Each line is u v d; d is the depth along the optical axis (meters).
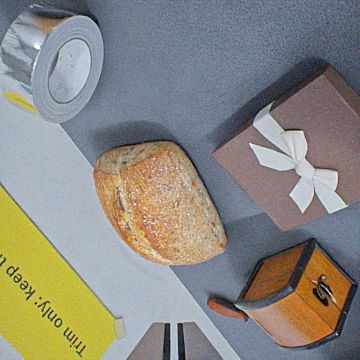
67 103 0.594
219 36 0.516
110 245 0.853
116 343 0.824
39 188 0.782
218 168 0.643
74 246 0.805
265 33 0.486
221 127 0.595
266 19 0.476
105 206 0.676
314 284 0.602
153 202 0.619
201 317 0.967
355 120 0.466
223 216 0.699
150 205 0.621
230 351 1.003
